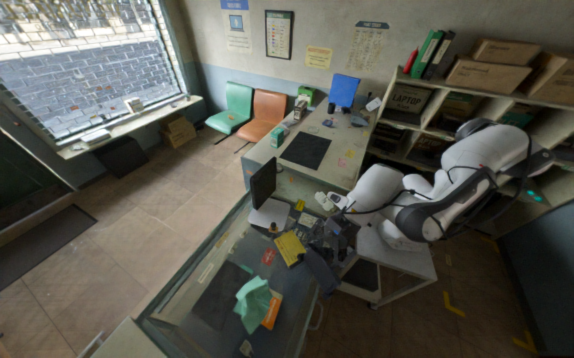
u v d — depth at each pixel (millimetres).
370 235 1008
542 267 1435
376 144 2004
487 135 469
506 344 1302
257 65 2435
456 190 410
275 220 948
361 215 470
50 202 2040
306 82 2254
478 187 410
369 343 1286
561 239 1386
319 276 500
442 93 1436
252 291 695
